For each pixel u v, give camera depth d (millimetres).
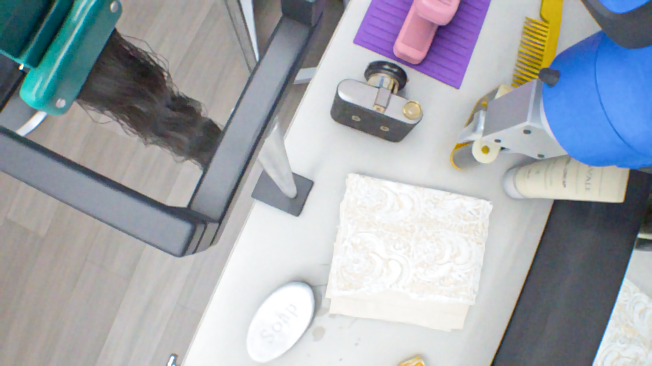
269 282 395
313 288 398
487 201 411
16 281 1164
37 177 67
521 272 417
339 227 403
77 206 67
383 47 422
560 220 402
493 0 444
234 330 388
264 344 361
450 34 432
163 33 1276
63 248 1188
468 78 432
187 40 1280
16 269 1168
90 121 1231
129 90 135
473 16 436
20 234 1179
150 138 180
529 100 258
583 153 216
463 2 437
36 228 1186
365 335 398
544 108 226
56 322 1165
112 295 1189
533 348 354
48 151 69
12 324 1150
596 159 215
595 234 340
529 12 447
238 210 1245
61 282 1178
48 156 67
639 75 159
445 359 402
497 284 414
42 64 94
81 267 1188
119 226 67
